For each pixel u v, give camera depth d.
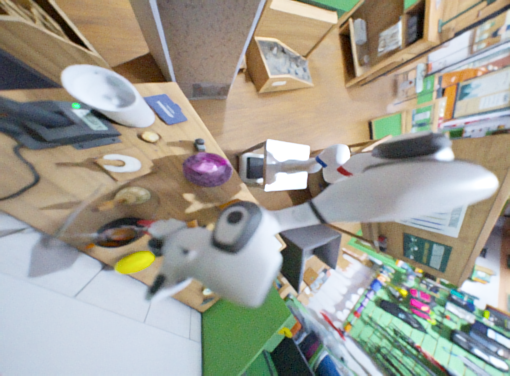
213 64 0.778
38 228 0.306
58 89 0.289
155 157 0.394
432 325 1.760
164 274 0.175
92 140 0.324
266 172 0.783
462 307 1.808
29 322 0.225
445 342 1.612
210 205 0.502
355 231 3.295
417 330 1.737
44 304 0.250
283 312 0.477
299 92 1.665
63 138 0.275
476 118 3.893
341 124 2.239
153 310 0.412
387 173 0.172
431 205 0.146
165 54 0.639
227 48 0.694
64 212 0.322
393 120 2.364
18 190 0.284
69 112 0.274
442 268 1.038
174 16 0.497
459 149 0.611
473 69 3.217
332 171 0.532
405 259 1.275
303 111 1.752
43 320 0.237
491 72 2.206
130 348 0.307
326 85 1.894
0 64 0.398
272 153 0.782
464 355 1.498
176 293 0.491
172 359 0.363
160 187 0.412
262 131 1.488
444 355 1.536
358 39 1.751
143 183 0.389
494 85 2.265
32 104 0.248
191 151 0.439
